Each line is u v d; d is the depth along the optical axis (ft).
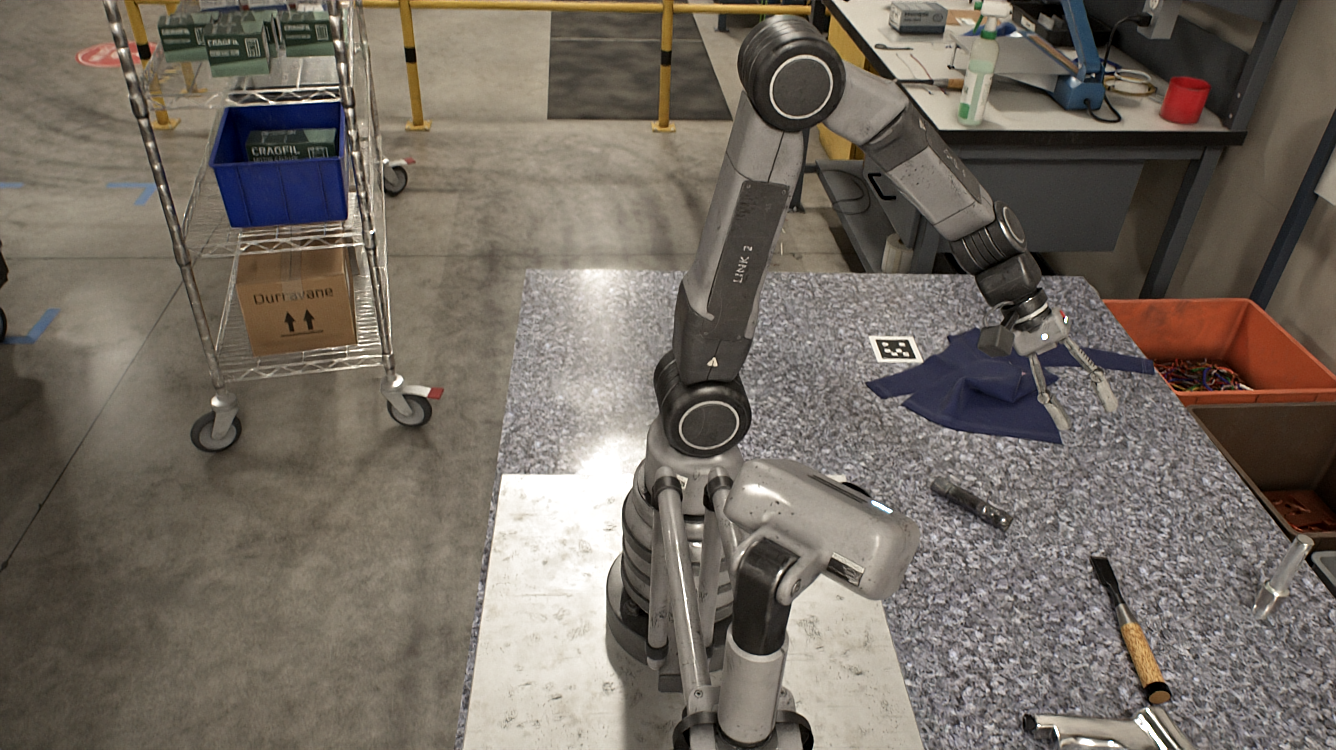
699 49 18.228
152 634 6.871
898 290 6.430
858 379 5.583
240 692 6.513
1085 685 3.911
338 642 6.878
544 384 5.423
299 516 7.877
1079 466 5.027
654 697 3.718
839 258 11.807
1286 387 6.713
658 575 2.812
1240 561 4.514
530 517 4.485
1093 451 5.132
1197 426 5.346
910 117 2.832
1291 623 4.220
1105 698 3.864
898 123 2.809
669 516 2.421
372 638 6.918
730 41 18.781
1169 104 7.597
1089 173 7.857
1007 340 3.019
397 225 12.048
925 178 2.950
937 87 8.081
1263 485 6.420
